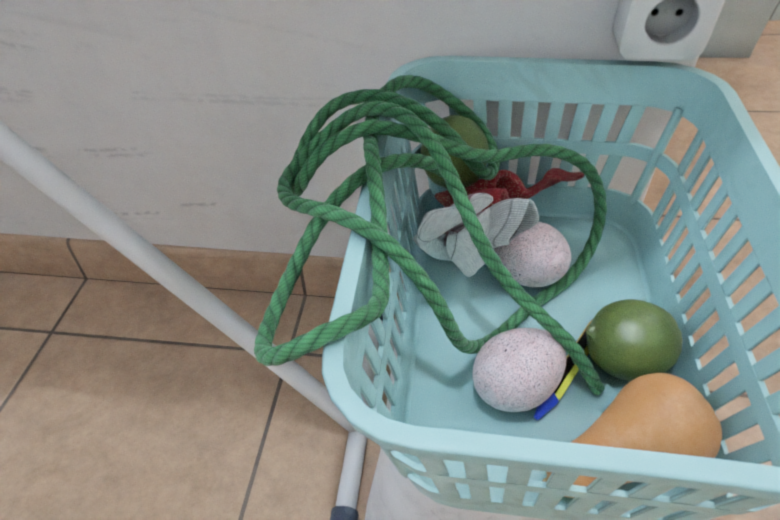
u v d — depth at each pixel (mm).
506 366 423
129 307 843
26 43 628
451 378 482
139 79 641
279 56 600
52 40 621
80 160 733
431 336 512
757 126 1119
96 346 796
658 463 270
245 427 705
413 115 436
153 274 516
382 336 406
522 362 422
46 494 655
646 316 445
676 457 271
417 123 432
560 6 532
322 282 824
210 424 709
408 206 529
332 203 409
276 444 688
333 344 321
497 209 459
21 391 750
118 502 646
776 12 1238
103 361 779
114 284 876
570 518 391
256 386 744
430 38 567
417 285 379
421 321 524
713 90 504
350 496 620
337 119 472
